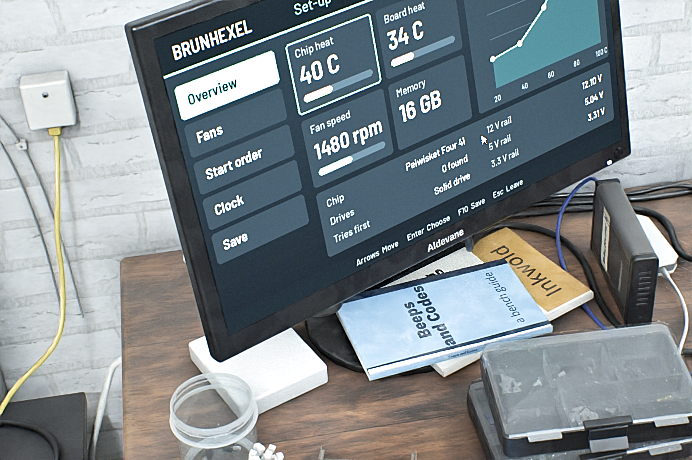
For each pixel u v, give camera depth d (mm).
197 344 1110
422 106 1012
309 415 1060
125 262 1249
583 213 1275
